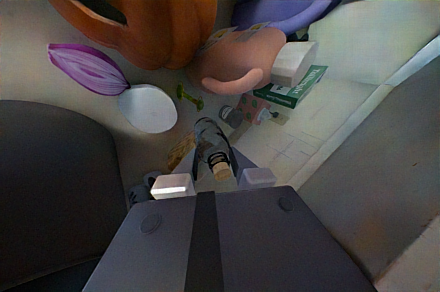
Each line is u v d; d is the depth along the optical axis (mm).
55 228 58
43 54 142
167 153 394
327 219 172
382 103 388
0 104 125
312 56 145
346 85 511
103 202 94
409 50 353
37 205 60
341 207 168
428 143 134
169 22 88
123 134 262
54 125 126
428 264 78
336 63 501
